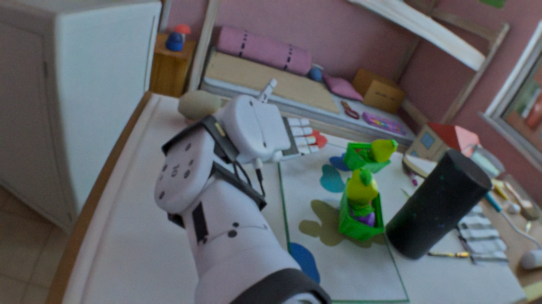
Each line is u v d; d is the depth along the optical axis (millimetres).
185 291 295
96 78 686
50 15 455
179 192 243
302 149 518
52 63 514
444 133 1614
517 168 1432
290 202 479
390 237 476
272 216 442
